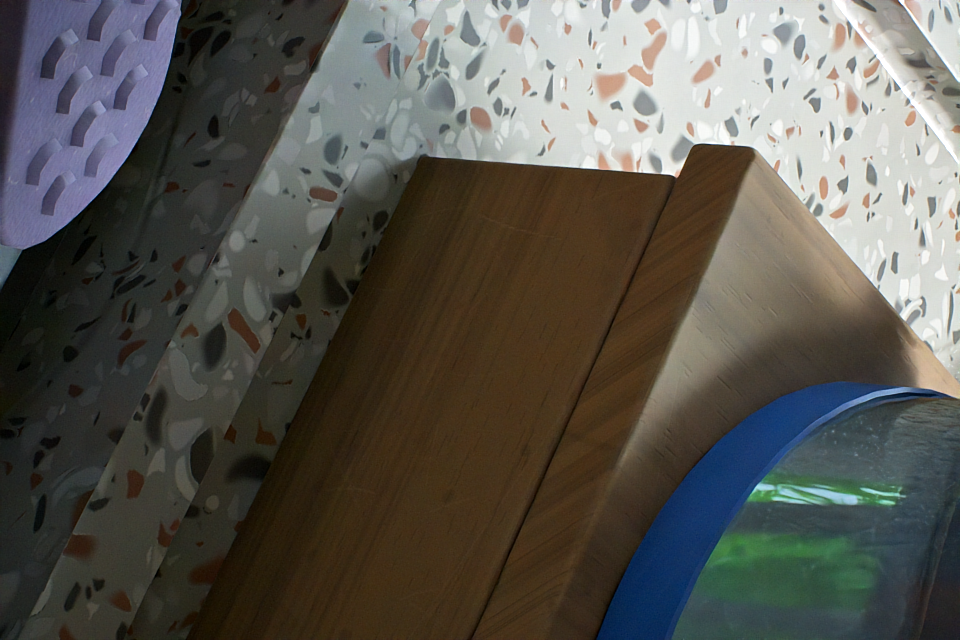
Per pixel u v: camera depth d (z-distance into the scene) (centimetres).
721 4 76.6
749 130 78.4
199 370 58.7
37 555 56.7
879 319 64.0
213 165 60.8
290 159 60.2
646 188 60.5
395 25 62.5
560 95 71.1
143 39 13.3
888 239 85.4
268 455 63.7
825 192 82.1
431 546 58.4
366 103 62.0
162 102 63.8
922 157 86.6
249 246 59.5
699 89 76.2
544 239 61.8
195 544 62.1
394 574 58.7
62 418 59.0
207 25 64.5
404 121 66.2
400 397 61.9
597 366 58.1
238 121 61.2
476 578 56.9
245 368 59.8
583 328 59.2
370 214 65.6
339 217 64.7
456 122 67.8
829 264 61.9
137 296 59.8
